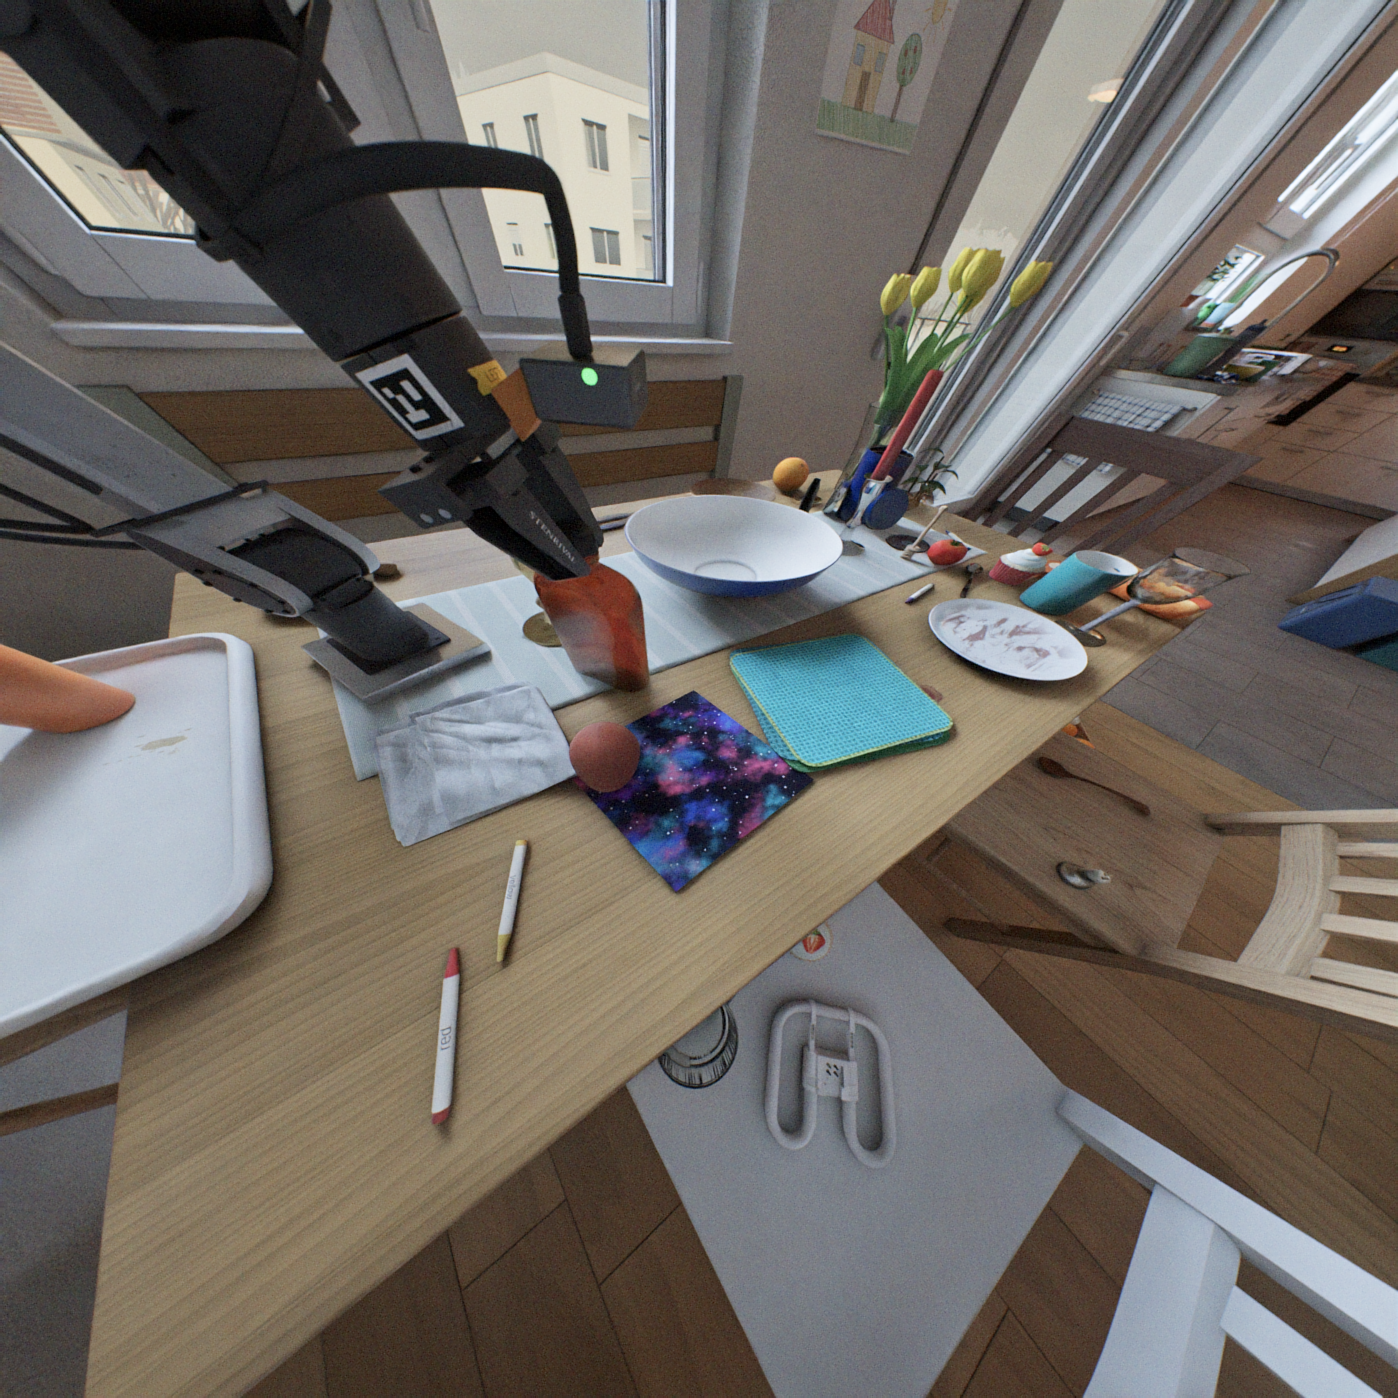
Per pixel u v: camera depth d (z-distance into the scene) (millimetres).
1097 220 1179
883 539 677
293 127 91
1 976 203
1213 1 890
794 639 467
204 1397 140
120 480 209
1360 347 2753
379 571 487
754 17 575
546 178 98
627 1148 604
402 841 274
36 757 286
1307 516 3028
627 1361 486
